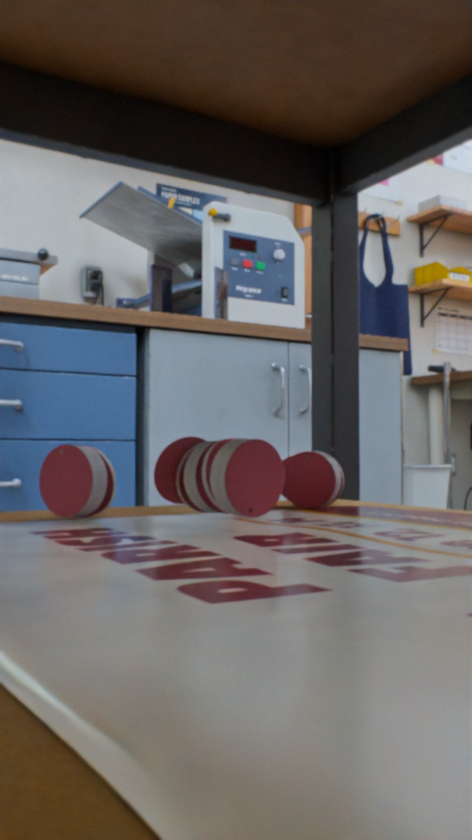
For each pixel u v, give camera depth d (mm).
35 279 1741
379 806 101
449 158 3390
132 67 631
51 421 1688
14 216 2349
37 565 311
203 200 2709
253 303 2164
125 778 109
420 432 3236
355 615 215
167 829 95
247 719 134
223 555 338
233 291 2129
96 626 200
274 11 551
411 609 224
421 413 3243
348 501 732
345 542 393
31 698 145
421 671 161
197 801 102
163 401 1836
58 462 512
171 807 100
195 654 175
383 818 98
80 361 1729
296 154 778
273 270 2204
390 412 2227
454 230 3368
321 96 682
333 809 100
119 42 593
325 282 797
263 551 356
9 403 1598
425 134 682
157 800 102
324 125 743
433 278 3125
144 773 111
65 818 99
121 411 1777
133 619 208
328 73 641
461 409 3375
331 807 101
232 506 454
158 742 123
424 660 169
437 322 3312
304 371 2065
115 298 2517
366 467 2170
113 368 1771
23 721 135
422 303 3265
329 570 303
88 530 451
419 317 3258
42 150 2404
